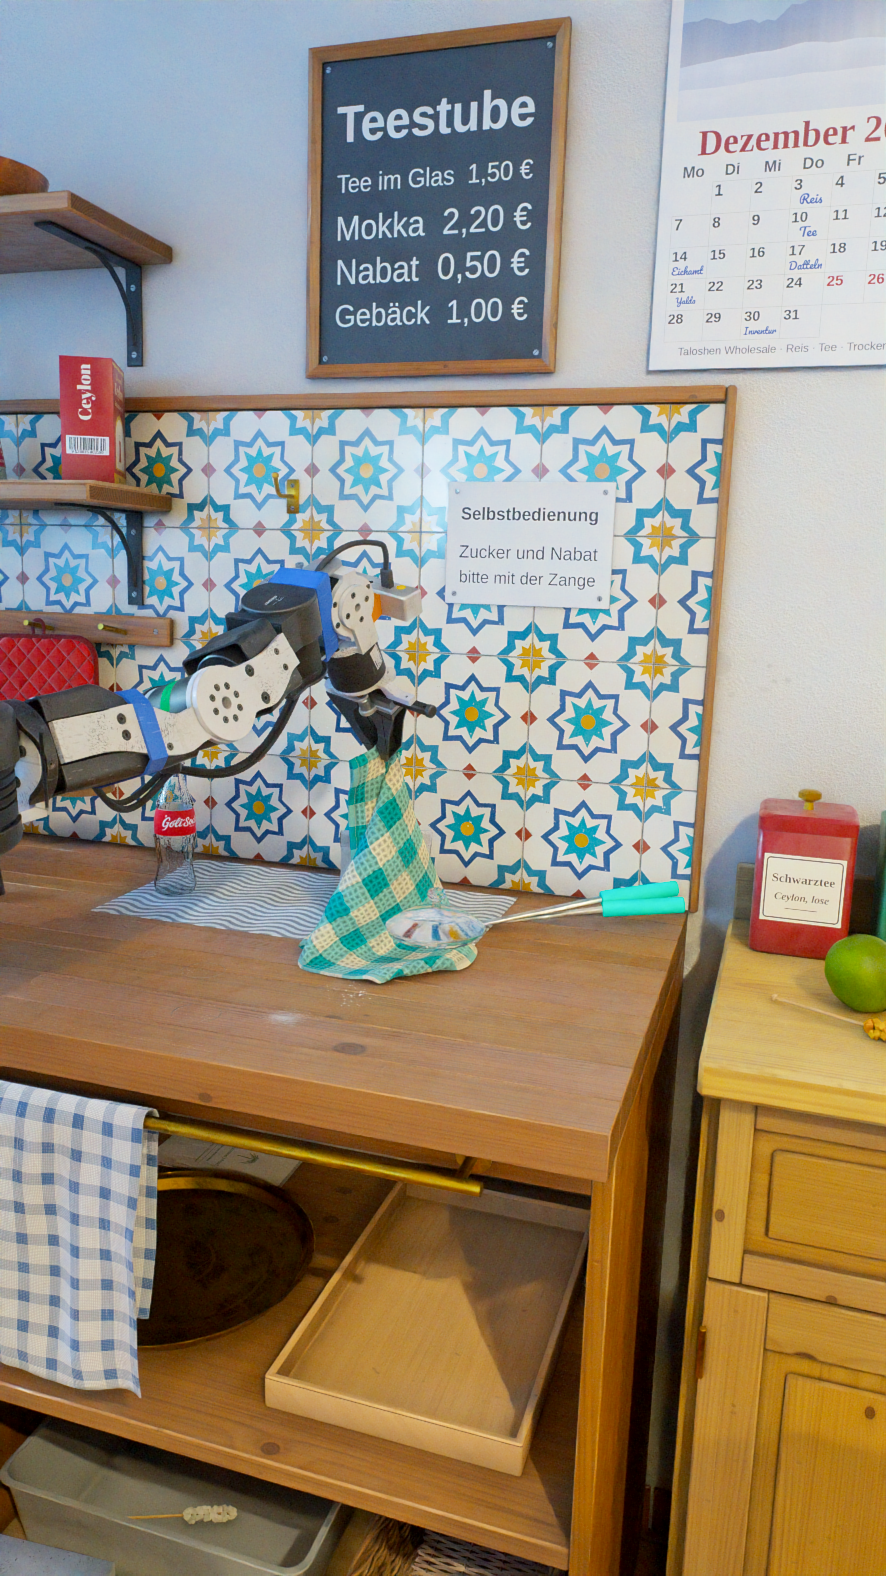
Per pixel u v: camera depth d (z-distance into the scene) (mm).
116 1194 939
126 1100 996
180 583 1513
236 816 1545
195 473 1480
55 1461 1374
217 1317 1204
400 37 1303
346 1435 1047
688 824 1352
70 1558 929
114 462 1398
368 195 1352
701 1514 1038
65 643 1525
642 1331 1248
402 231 1346
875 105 1171
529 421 1334
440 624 1409
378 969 1103
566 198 1289
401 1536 1302
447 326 1348
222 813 1551
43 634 1537
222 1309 1218
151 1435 1051
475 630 1396
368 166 1346
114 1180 937
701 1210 1012
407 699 1040
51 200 1248
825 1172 953
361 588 986
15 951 1153
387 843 1139
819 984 1132
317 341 1397
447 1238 1351
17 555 1586
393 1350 1152
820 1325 973
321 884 1436
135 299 1470
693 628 1313
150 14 1407
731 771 1336
